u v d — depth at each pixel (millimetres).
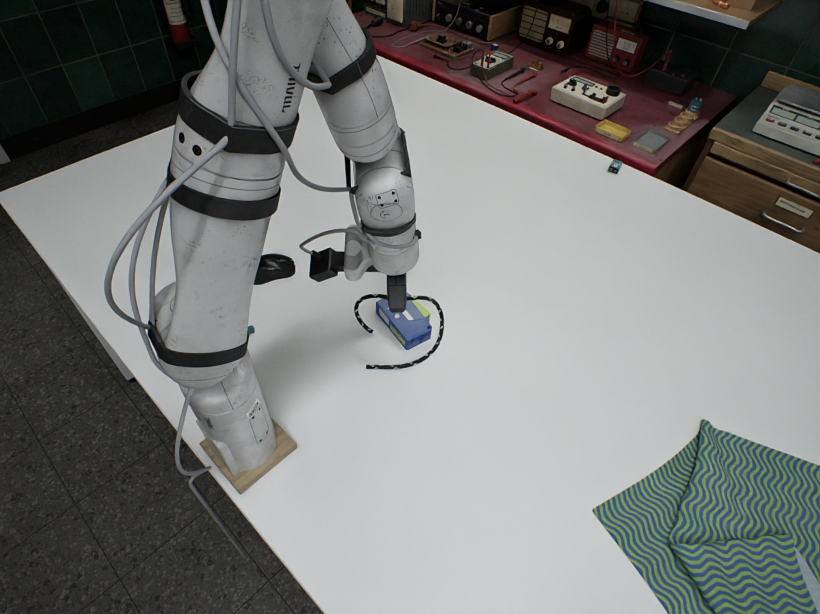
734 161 1453
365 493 742
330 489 745
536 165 1355
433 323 968
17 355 1865
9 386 1774
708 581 655
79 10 2593
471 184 1284
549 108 1621
